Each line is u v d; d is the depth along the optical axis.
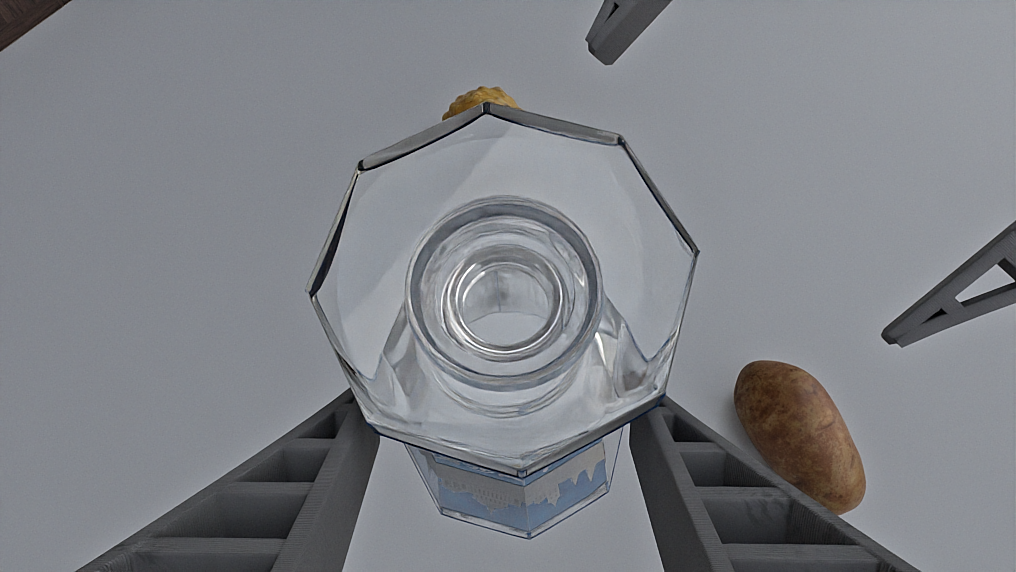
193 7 0.740
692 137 0.642
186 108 0.683
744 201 0.611
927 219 0.596
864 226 0.596
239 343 0.575
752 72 0.671
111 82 0.701
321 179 0.641
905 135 0.633
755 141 0.637
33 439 0.549
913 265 0.579
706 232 0.600
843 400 0.534
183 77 0.700
